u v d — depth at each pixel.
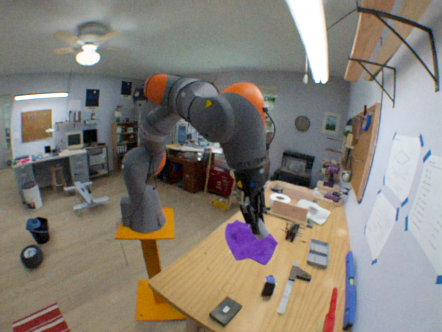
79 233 1.694
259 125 0.375
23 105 1.747
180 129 3.481
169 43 1.903
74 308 0.801
